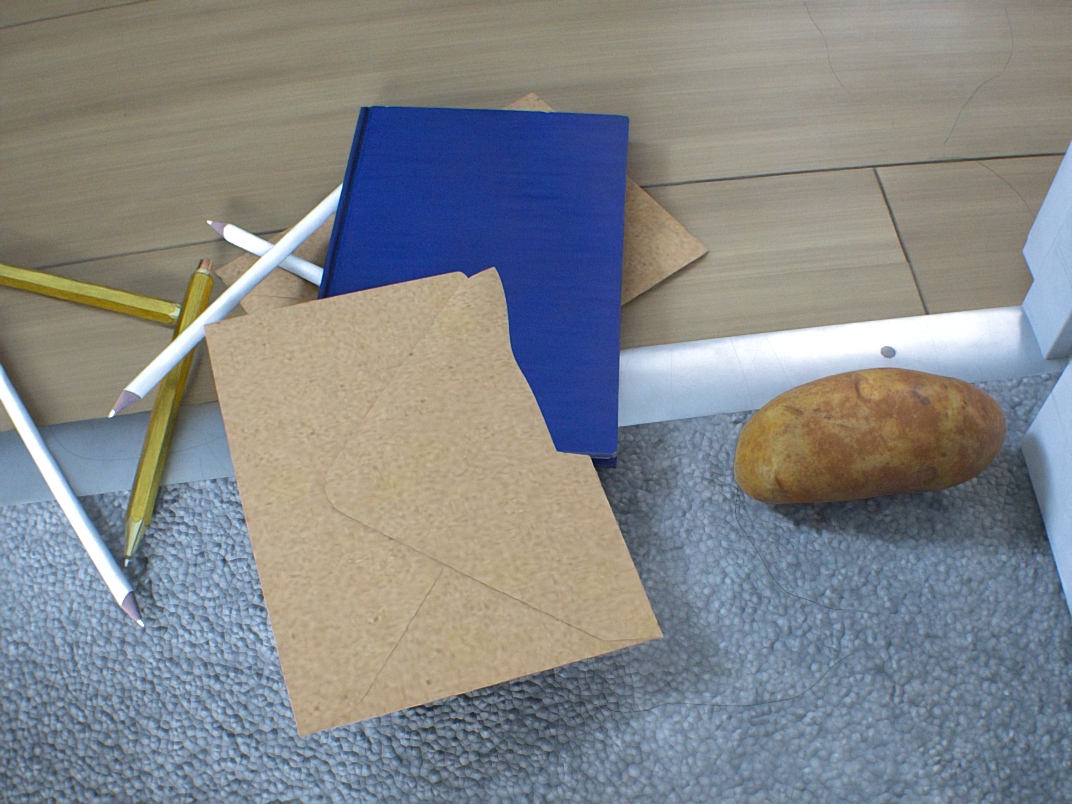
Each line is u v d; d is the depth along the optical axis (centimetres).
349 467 45.3
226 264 54.3
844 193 56.6
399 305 50.0
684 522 48.2
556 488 46.1
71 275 54.0
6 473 48.6
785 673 45.1
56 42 62.1
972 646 45.7
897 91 60.2
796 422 44.9
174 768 43.0
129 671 44.8
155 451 48.1
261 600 46.3
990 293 53.9
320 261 54.1
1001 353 52.0
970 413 43.9
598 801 42.7
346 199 53.6
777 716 44.3
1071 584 45.2
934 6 63.7
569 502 45.8
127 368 51.5
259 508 44.2
